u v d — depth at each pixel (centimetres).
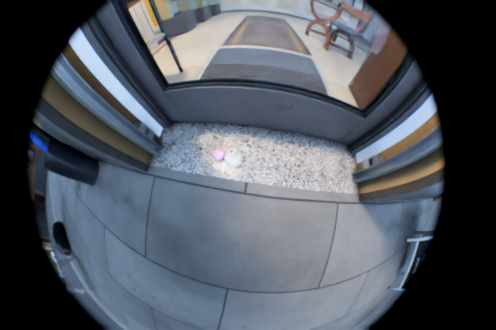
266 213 42.5
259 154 48.8
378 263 24.5
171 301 31.8
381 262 23.8
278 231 40.3
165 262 38.7
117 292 28.7
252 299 32.2
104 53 11.2
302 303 28.2
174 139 54.0
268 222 41.5
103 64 14.6
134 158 41.5
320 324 18.3
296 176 45.2
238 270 37.0
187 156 50.9
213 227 42.4
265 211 42.7
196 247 40.5
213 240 41.0
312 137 49.2
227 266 37.7
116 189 49.7
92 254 36.7
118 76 21.9
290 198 43.2
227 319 28.4
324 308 23.9
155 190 47.9
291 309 27.8
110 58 14.3
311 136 49.4
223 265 37.9
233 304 31.7
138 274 36.0
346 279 28.0
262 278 35.2
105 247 39.7
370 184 33.1
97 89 17.1
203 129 54.0
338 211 39.4
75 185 55.5
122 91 27.5
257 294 32.9
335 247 35.1
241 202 44.3
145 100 36.4
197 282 35.8
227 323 27.3
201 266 38.1
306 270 34.1
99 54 10.3
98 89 17.5
